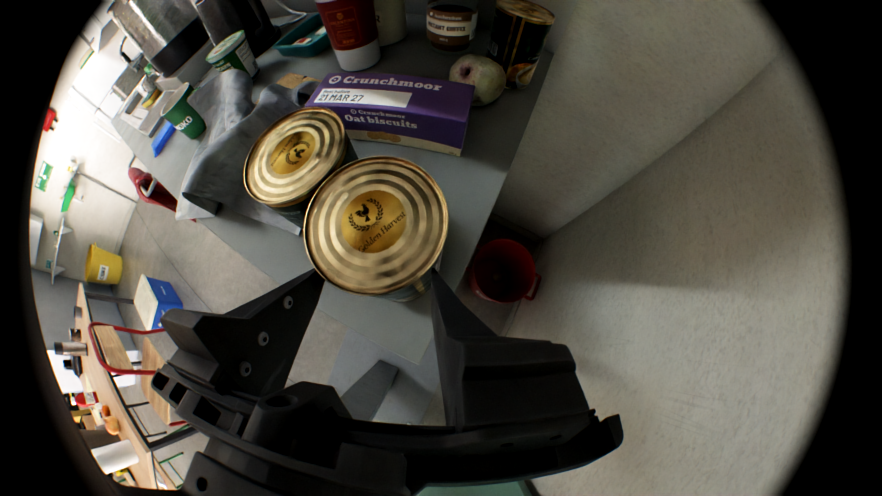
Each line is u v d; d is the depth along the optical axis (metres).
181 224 1.212
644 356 0.280
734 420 0.079
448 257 0.244
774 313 0.074
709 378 0.143
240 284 1.131
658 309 0.292
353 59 0.276
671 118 0.284
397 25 0.287
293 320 0.100
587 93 0.375
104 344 0.303
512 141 0.273
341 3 0.177
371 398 0.628
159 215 1.236
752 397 0.069
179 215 0.254
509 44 0.220
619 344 0.355
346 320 0.231
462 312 0.085
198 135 0.287
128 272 1.130
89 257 0.741
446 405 0.082
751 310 0.112
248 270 1.147
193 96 0.218
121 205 1.079
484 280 1.137
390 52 0.314
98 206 0.766
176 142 0.294
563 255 0.807
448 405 0.077
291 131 0.135
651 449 0.171
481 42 0.323
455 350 0.059
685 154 0.291
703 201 0.236
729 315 0.146
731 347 0.127
